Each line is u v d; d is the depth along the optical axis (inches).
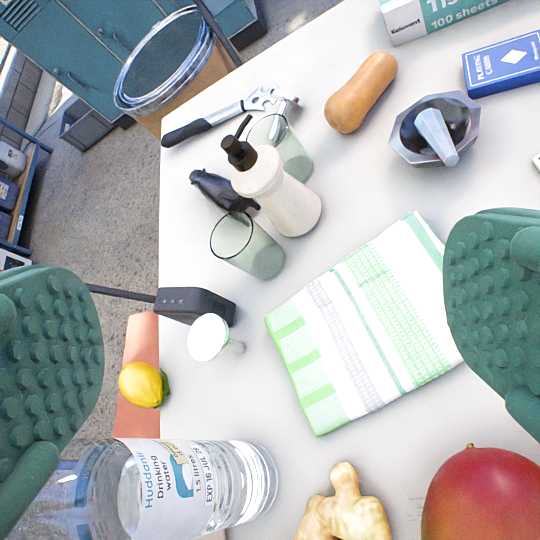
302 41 26.99
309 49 26.26
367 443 15.44
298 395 16.83
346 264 17.83
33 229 107.31
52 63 79.42
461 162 17.65
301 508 15.80
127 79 48.75
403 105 20.49
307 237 20.63
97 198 93.80
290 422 17.44
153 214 78.97
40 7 69.63
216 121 27.68
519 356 1.99
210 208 25.44
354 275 17.59
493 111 17.70
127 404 38.20
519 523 9.32
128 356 40.58
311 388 16.66
